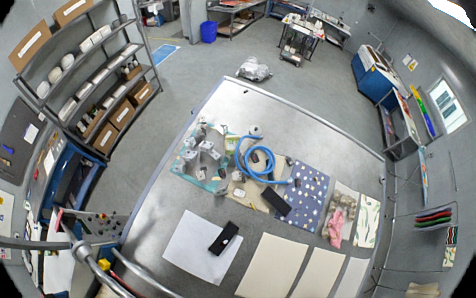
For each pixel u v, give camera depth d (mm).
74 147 1011
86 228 446
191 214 741
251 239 710
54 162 742
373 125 2522
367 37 3367
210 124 995
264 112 1081
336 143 1030
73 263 236
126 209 1460
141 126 1987
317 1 3389
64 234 287
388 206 1702
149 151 1835
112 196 1492
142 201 734
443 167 716
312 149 984
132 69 1609
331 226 733
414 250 720
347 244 690
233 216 760
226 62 2769
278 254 674
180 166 811
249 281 594
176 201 763
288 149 967
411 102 1823
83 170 1392
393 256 1098
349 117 2488
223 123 1008
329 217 778
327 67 3224
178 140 926
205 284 567
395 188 1869
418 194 1189
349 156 991
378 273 1116
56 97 812
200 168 801
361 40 3644
